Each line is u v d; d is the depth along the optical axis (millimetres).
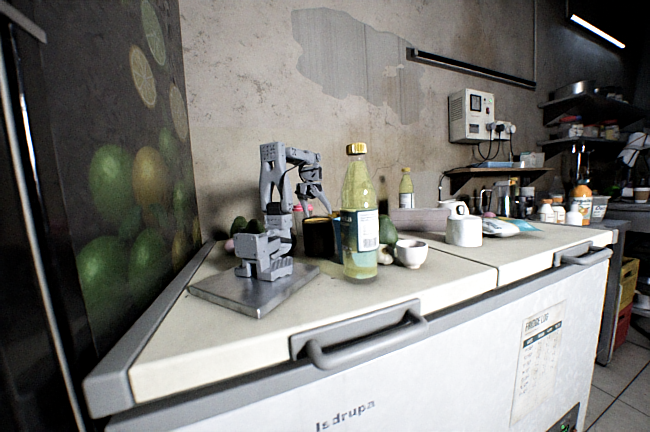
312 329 250
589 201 838
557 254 438
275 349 240
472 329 378
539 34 1442
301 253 549
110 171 271
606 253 443
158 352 213
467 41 1196
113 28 294
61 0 205
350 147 343
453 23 1148
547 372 511
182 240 533
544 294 464
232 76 793
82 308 205
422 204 1175
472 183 1308
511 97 1380
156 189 408
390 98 1042
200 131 774
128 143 319
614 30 1868
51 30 192
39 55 179
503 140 1347
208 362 215
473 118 1105
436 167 1189
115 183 280
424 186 1169
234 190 835
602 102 1413
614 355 1061
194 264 495
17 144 166
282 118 873
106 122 269
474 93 1093
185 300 325
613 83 1940
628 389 880
